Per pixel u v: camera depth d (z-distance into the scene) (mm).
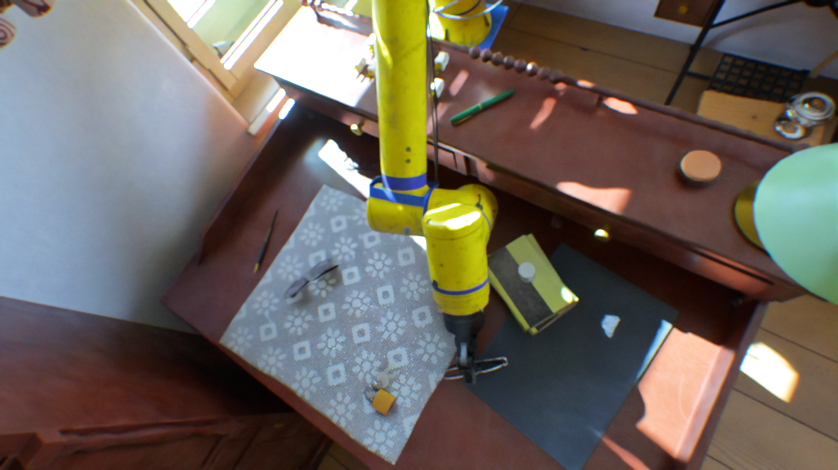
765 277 593
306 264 986
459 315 695
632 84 1839
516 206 928
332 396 859
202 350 1216
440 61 818
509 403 782
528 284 788
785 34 1618
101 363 801
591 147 710
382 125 716
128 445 695
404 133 705
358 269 952
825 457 1244
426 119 804
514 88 788
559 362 790
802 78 1591
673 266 814
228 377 1132
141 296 1105
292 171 1096
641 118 711
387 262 943
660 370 754
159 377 889
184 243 1148
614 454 722
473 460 764
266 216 1061
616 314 800
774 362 1357
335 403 852
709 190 643
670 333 772
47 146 786
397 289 915
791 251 402
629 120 714
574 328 807
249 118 1169
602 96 711
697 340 759
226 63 1143
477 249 644
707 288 787
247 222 1066
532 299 775
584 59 1940
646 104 677
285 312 951
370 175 1040
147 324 1162
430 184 826
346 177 1053
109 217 942
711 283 788
